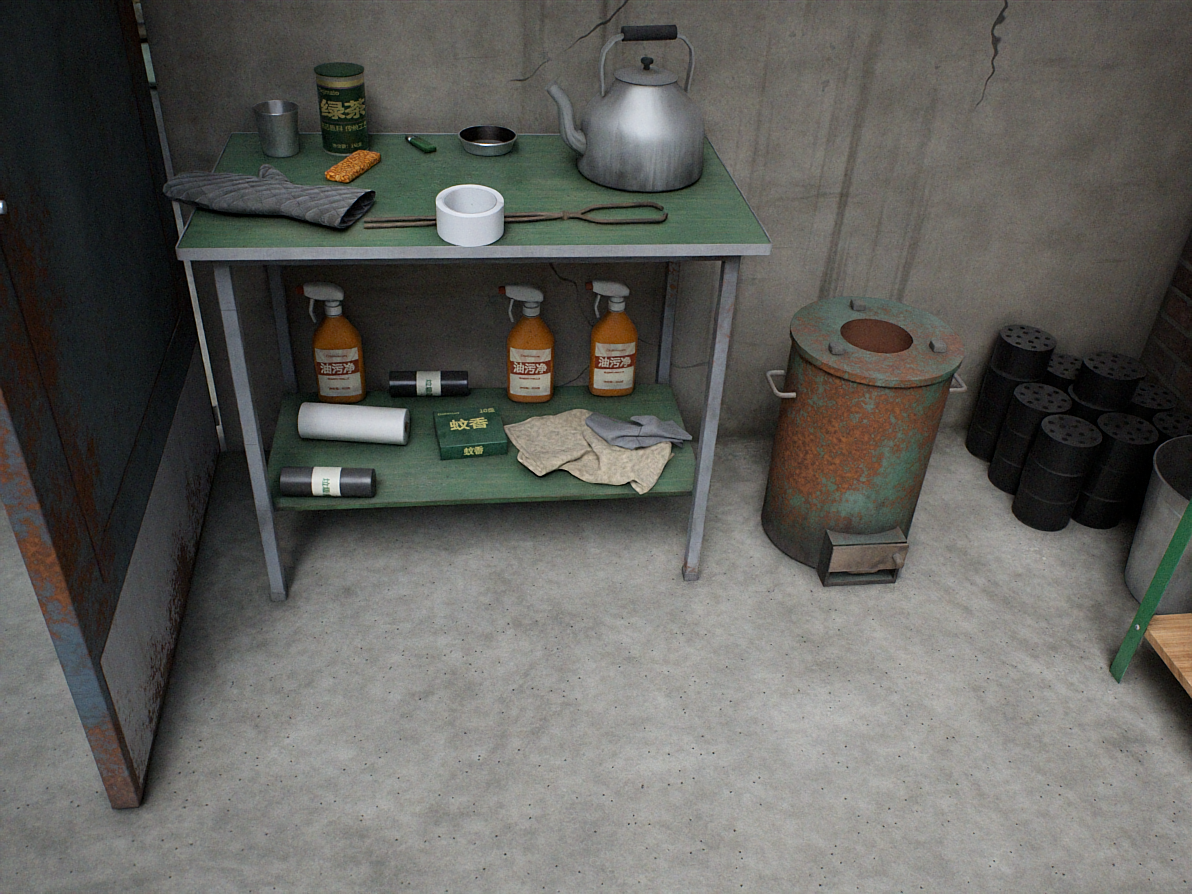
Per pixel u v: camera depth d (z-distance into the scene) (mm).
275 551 1876
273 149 1796
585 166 1776
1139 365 2370
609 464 1946
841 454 1917
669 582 2035
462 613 1939
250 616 1907
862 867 1547
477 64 1901
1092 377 2195
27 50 1267
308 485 1851
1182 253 2316
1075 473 2126
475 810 1596
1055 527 2214
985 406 2370
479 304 2182
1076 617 2008
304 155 1821
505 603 1966
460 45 1878
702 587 2027
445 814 1588
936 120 2070
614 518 2188
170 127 1899
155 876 1483
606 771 1666
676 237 1610
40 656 1806
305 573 2007
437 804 1601
